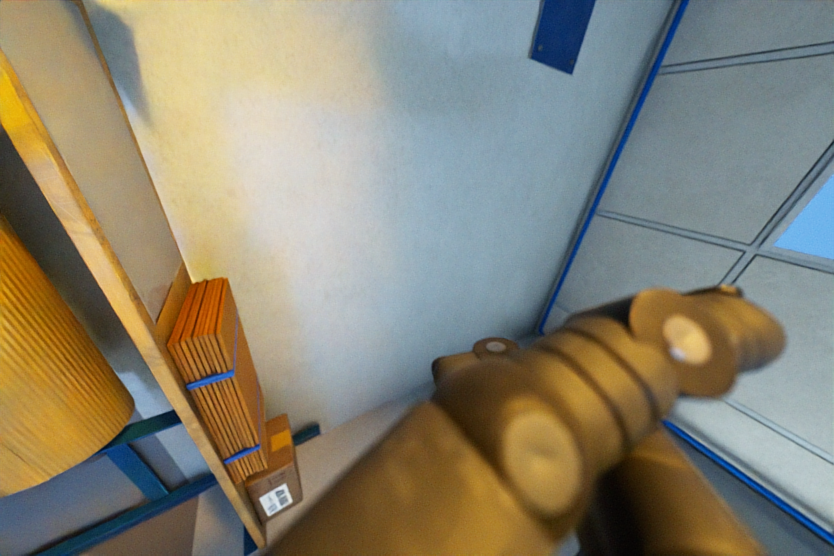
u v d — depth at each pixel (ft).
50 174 0.715
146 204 1.224
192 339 1.201
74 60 0.890
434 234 2.824
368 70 1.782
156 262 1.207
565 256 4.834
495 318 4.525
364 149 2.012
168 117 1.390
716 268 3.207
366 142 1.996
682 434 3.641
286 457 2.121
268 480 2.017
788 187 2.675
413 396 4.045
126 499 2.318
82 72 0.922
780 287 2.822
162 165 1.462
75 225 0.784
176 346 1.159
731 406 3.302
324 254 2.242
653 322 0.168
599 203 4.191
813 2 2.393
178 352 1.174
